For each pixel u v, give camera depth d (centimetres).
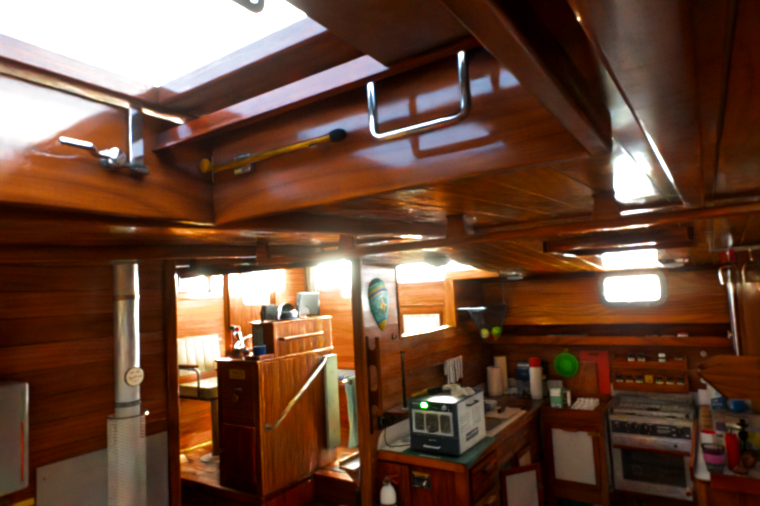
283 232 111.7
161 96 76.0
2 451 145.9
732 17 33.7
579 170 87.9
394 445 303.8
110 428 170.1
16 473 148.3
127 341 174.5
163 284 208.1
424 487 278.8
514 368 451.6
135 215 75.5
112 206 72.5
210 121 72.4
